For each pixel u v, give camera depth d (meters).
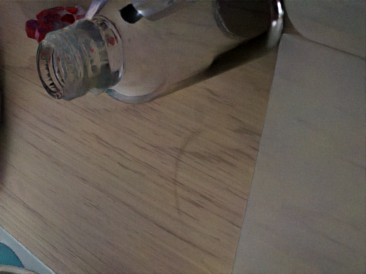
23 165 0.384
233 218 0.262
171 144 0.277
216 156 0.259
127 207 0.315
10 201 0.412
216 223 0.270
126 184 0.310
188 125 0.266
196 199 0.275
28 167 0.380
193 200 0.277
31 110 0.358
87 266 0.361
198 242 0.282
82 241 0.357
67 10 0.292
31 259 0.410
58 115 0.338
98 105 0.309
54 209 0.370
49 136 0.351
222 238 0.270
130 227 0.318
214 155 0.260
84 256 0.360
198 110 0.259
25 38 0.342
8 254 0.422
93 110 0.313
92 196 0.335
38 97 0.348
